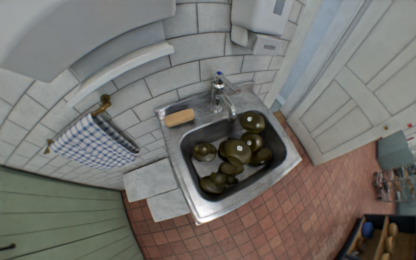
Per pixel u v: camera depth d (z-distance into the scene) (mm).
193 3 121
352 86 364
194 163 427
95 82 102
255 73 376
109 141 274
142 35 139
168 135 346
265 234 747
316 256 449
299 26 195
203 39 207
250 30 152
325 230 593
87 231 301
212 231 812
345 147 565
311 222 703
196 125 360
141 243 697
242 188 282
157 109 335
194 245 736
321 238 556
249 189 268
